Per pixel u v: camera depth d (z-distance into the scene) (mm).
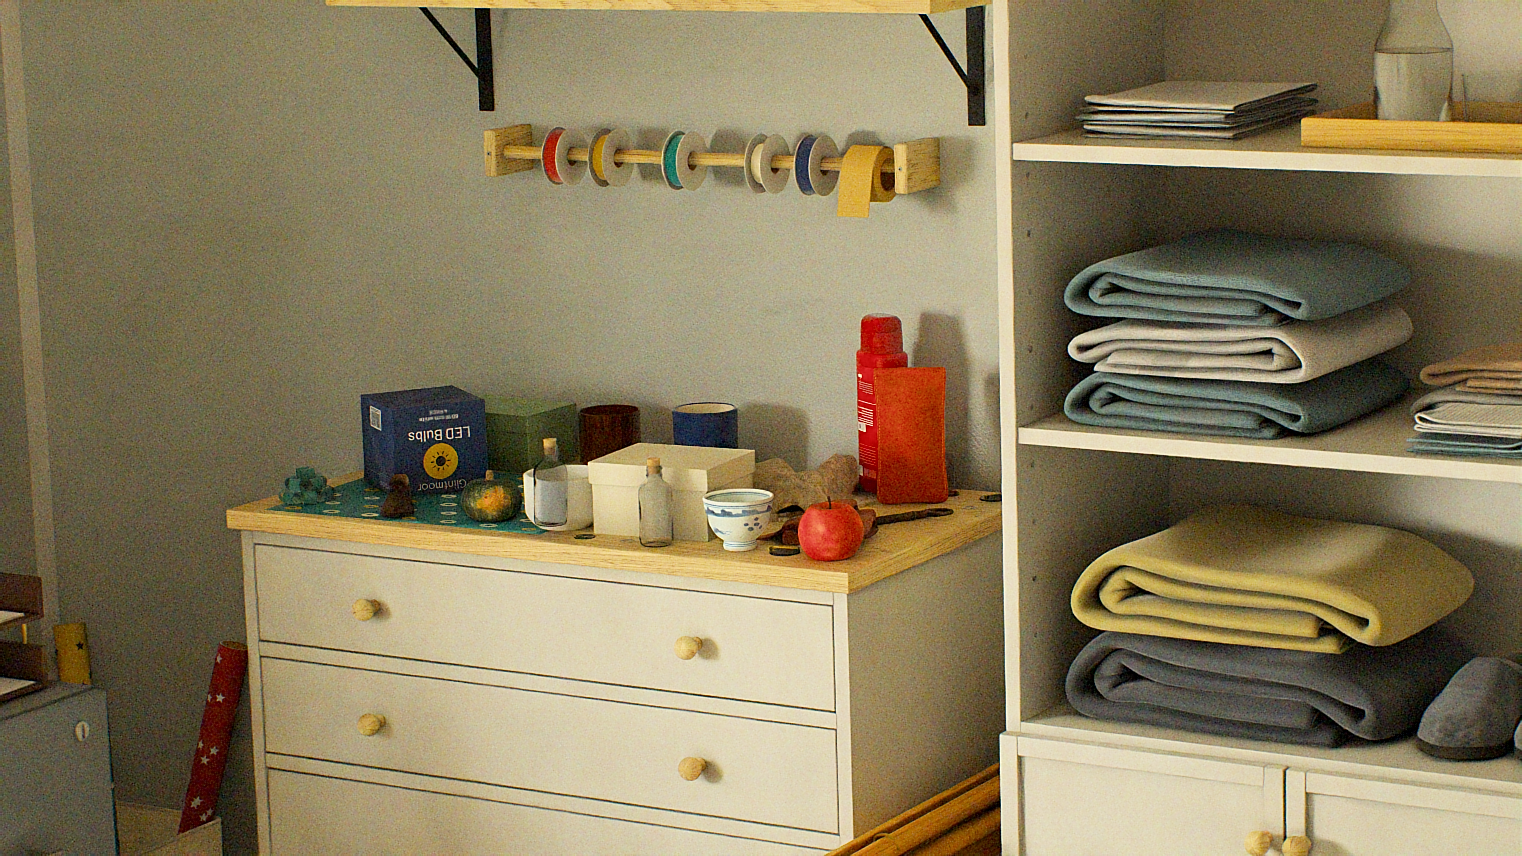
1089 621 4049
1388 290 4030
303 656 4528
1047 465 4085
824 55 4537
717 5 4323
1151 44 4240
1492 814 3779
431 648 4422
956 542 4300
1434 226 4137
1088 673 4090
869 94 4514
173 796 5304
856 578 4101
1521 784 3778
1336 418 3932
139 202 5146
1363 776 3858
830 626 4124
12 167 5209
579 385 4812
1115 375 3990
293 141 4987
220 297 5100
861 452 4504
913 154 4418
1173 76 4270
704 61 4628
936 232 4498
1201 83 4146
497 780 4405
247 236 5056
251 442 5115
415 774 4470
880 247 4543
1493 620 4181
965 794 4188
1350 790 3857
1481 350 4003
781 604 4153
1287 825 3901
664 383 4743
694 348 4710
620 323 4762
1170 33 4263
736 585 4180
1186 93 4071
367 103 4911
